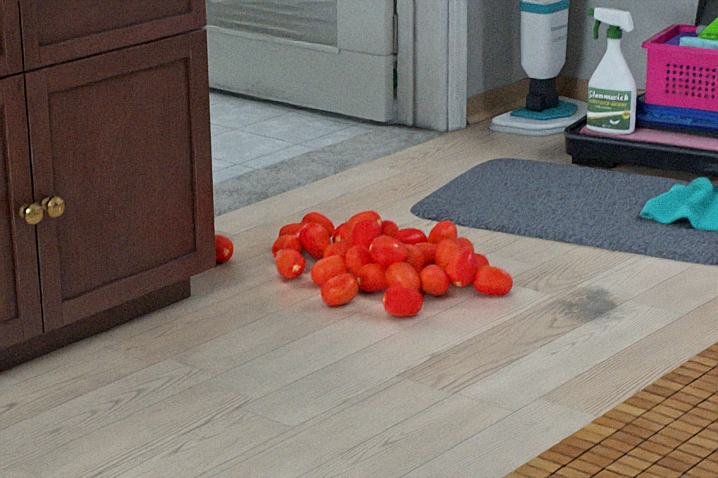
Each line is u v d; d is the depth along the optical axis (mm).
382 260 3127
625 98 3781
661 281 3184
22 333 2781
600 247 3353
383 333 2966
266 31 4328
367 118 4184
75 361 2867
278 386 2766
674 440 2559
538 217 3488
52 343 2901
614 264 3270
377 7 4074
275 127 4173
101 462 2522
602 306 3068
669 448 2535
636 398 2697
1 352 2820
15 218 2720
